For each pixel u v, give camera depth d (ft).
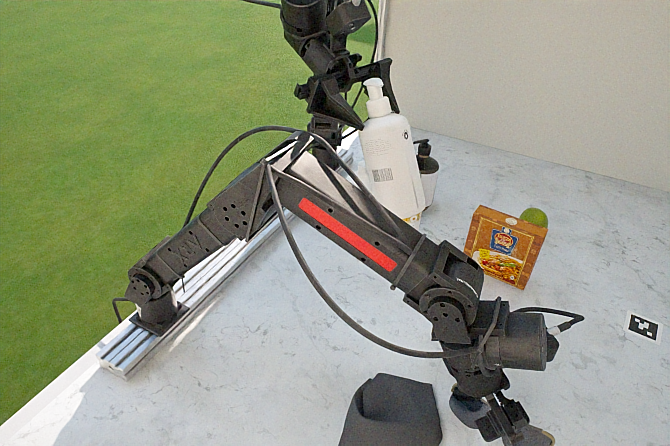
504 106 4.268
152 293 2.353
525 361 1.655
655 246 3.419
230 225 1.789
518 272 2.975
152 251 2.280
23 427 2.210
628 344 2.709
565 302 2.953
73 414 2.268
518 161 4.329
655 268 3.231
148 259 2.241
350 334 2.701
